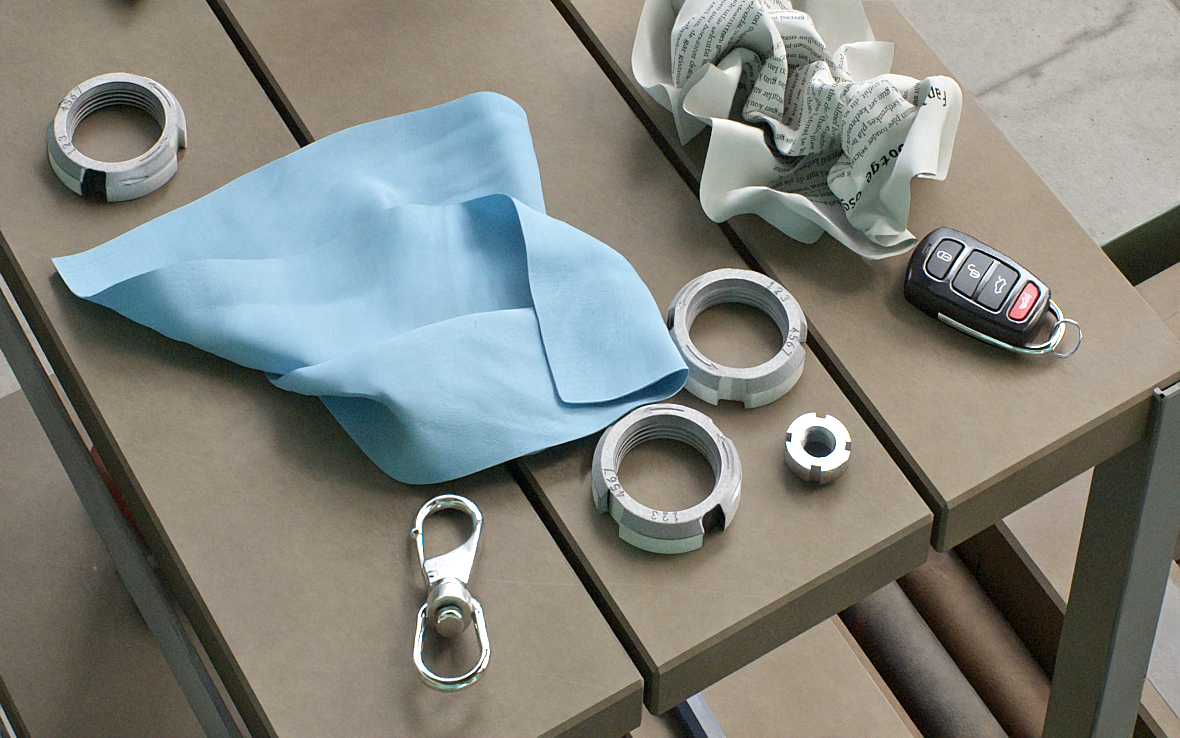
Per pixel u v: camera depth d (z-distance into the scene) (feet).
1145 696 6.133
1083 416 3.880
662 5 4.221
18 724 5.020
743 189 4.022
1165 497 4.062
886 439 3.862
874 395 3.888
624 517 3.709
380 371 3.760
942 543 3.824
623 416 3.853
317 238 3.983
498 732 3.545
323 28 4.283
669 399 3.874
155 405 3.838
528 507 3.758
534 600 3.668
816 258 4.036
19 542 5.239
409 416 3.734
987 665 6.367
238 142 4.139
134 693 5.050
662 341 3.863
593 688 3.590
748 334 3.950
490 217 4.010
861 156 3.986
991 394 3.897
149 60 4.233
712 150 4.011
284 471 3.778
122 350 3.893
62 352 3.894
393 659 3.604
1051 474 3.882
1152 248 7.353
